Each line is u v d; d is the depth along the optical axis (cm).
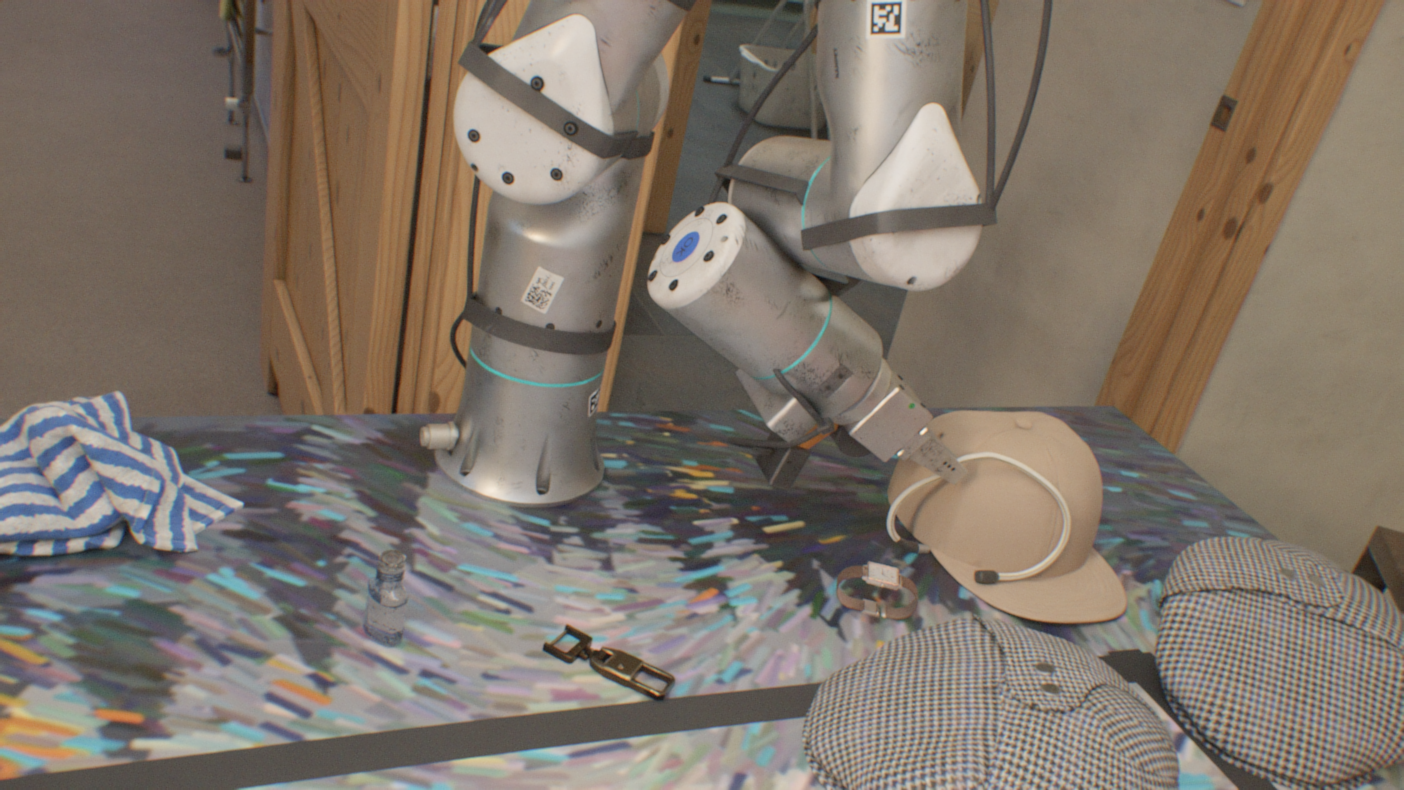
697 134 500.5
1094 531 127.9
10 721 86.5
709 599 112.3
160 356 277.2
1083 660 97.9
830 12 91.7
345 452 121.1
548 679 99.4
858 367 107.1
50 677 90.3
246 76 354.1
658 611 109.4
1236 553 117.7
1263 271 217.2
